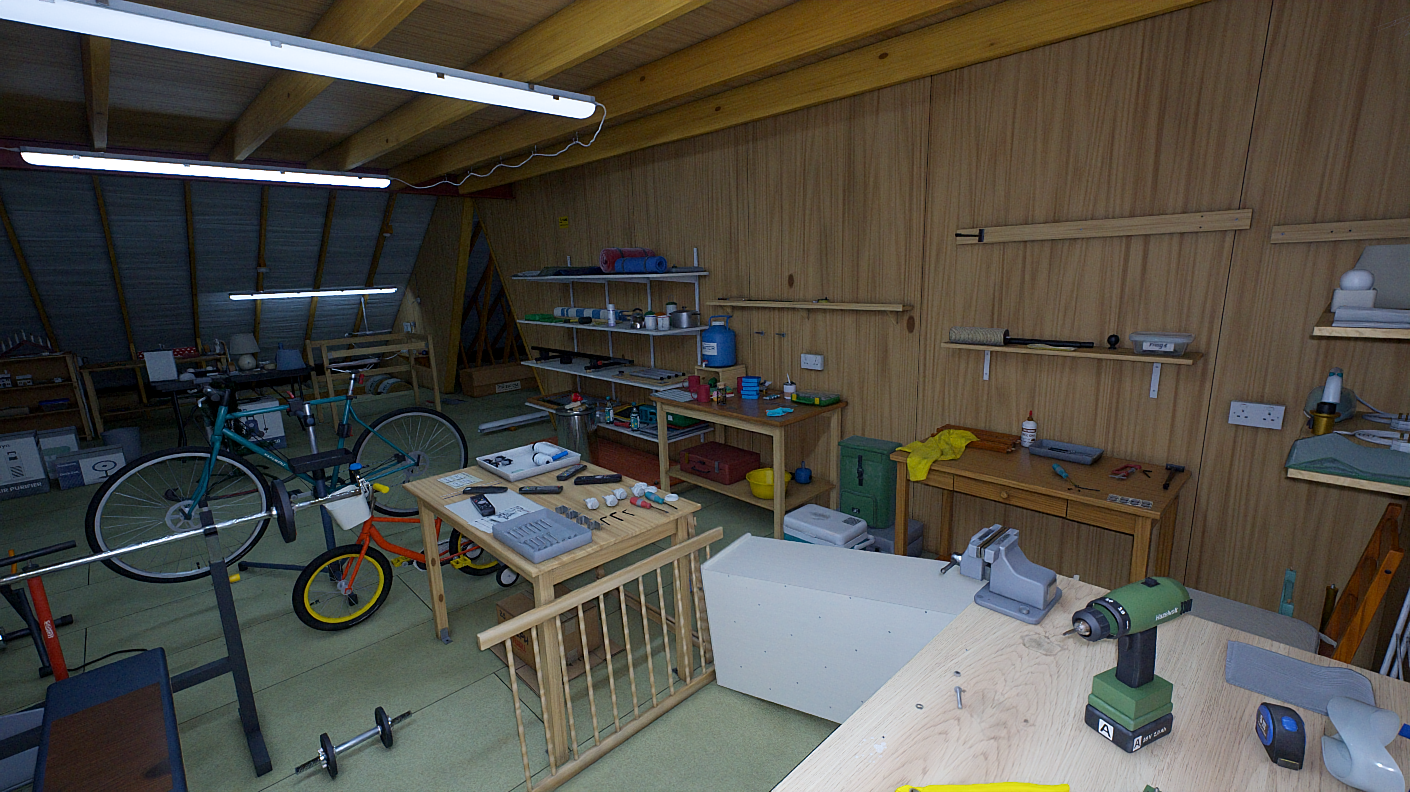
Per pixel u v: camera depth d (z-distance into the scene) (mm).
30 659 2766
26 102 3133
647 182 4623
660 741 2137
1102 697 938
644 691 2389
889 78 2573
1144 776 869
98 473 5144
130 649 2787
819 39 2113
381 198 7058
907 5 1881
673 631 2636
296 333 8618
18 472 4847
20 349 6814
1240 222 2267
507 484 2593
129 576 2952
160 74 2741
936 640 1183
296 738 2221
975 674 1085
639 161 4648
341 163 4237
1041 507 2413
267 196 6260
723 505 4195
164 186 5795
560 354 5555
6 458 4795
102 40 1903
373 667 2599
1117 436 2680
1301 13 2094
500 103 2377
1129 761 895
